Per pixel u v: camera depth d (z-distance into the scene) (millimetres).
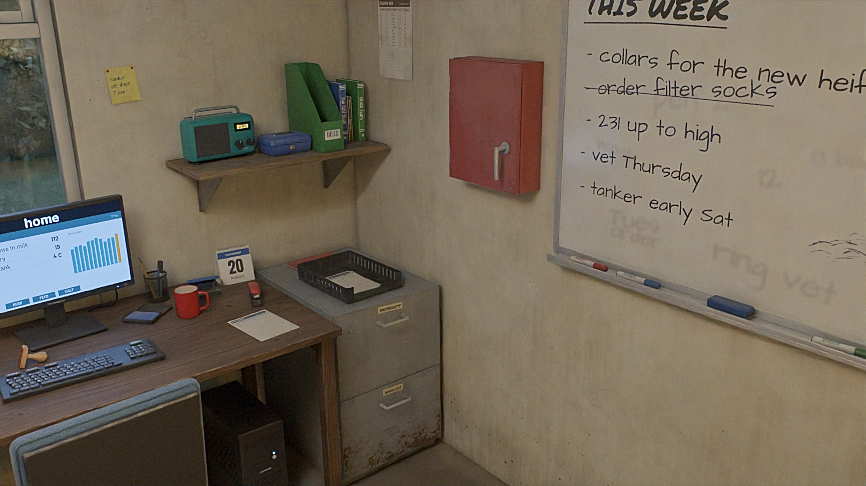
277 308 2644
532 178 2376
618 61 2059
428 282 2914
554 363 2527
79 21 2450
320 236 3236
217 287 2798
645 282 2093
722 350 2007
